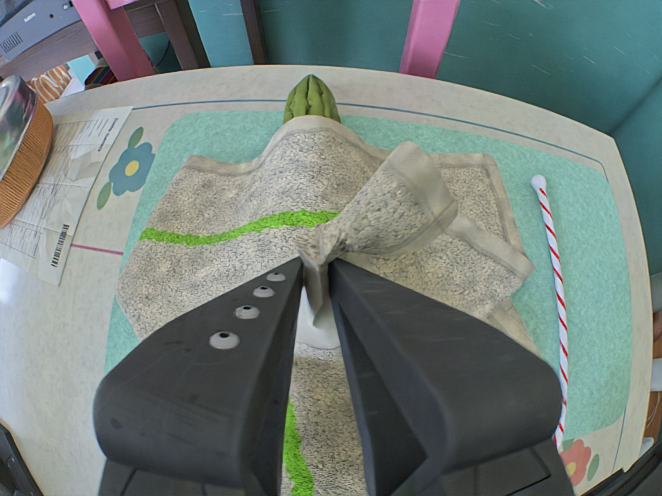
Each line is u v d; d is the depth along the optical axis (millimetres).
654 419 359
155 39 647
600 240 178
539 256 174
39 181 197
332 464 87
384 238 90
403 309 58
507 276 140
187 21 318
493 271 139
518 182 192
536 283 168
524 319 161
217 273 131
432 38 223
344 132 160
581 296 165
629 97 554
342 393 109
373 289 69
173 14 293
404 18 589
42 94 1137
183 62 382
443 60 693
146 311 125
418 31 218
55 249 175
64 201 189
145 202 184
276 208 135
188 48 356
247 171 180
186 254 145
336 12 597
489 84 733
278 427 60
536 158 199
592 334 156
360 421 66
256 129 202
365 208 84
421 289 130
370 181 88
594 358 150
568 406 141
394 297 64
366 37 663
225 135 201
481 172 189
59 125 219
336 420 100
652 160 539
